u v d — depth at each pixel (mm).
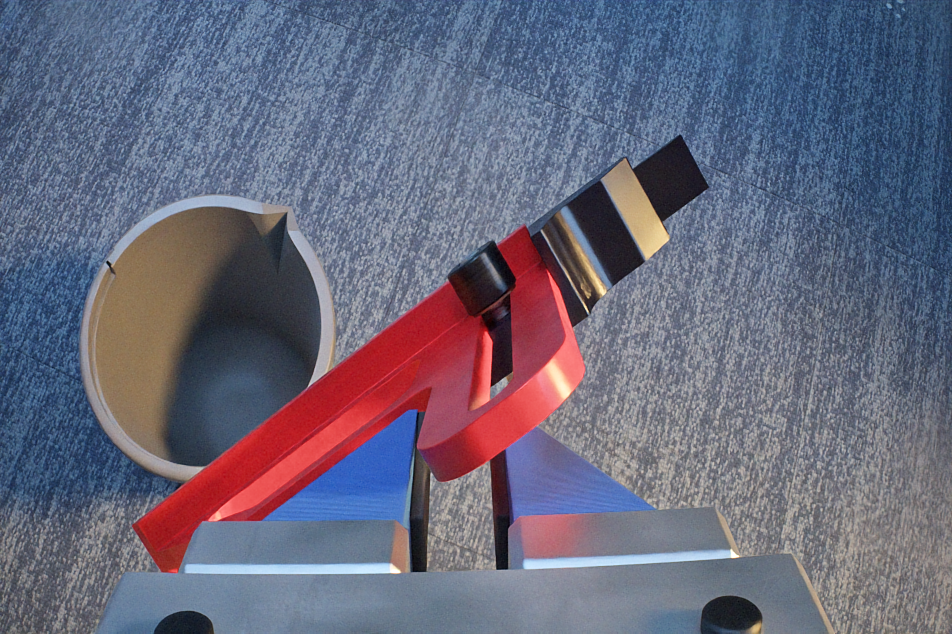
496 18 1522
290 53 1468
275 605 95
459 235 1402
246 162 1405
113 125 1404
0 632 1167
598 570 100
